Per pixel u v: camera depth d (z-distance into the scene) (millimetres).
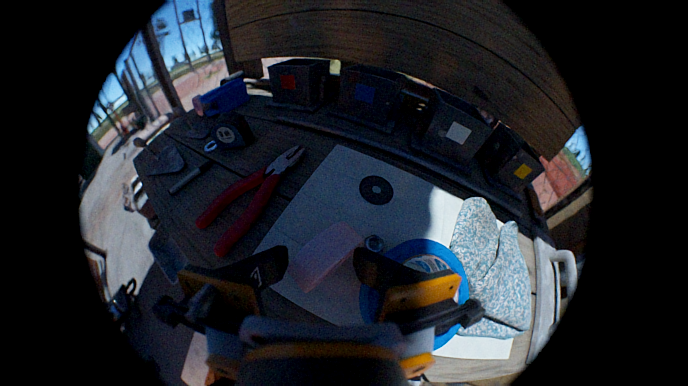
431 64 265
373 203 204
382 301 61
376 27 246
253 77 516
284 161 226
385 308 57
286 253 120
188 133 294
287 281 147
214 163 237
